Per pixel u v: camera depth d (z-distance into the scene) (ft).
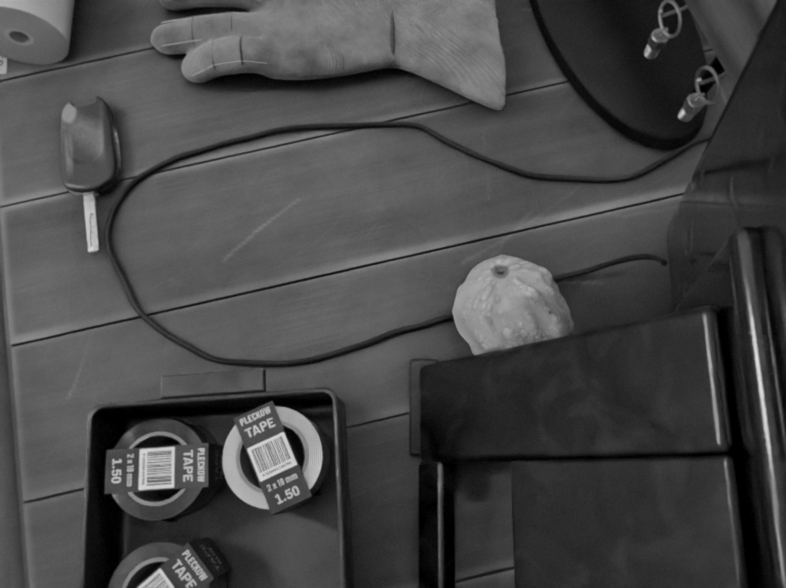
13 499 1.334
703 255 1.059
